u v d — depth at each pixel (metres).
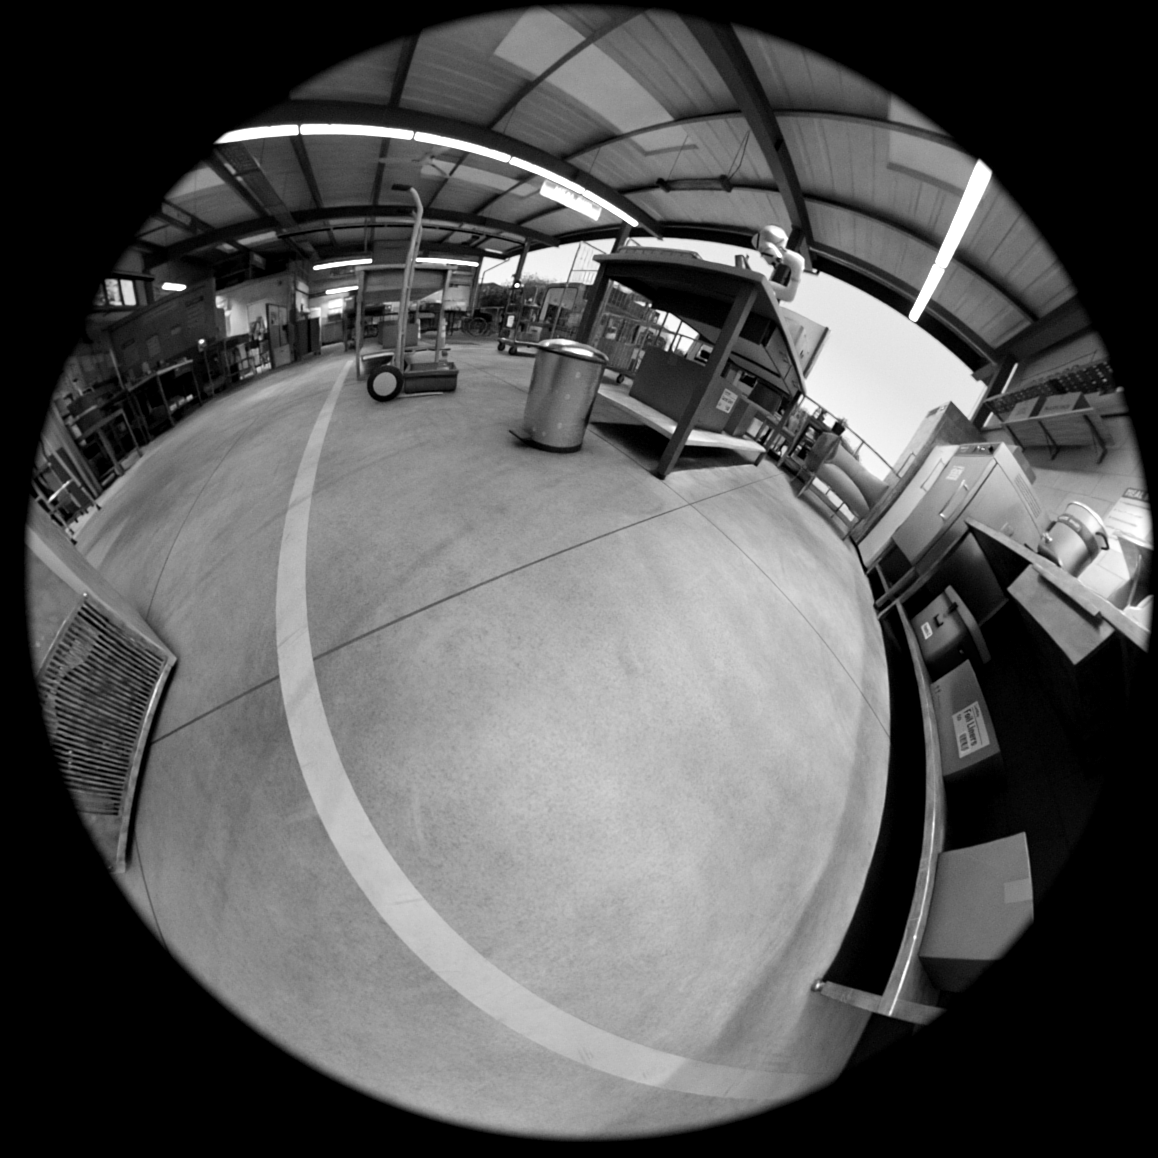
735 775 0.339
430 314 6.036
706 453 1.553
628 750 0.344
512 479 0.702
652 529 0.732
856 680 0.590
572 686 0.392
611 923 0.147
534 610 0.461
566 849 0.225
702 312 0.738
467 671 0.356
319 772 0.169
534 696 0.364
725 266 0.386
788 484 2.149
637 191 1.353
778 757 0.372
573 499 0.716
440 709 0.307
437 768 0.253
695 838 0.256
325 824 0.125
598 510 0.715
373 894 0.089
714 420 1.185
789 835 0.252
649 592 0.570
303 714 0.205
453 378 1.081
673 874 0.211
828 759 0.377
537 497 0.677
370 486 0.532
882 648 0.814
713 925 0.135
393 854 0.146
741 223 1.412
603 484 0.820
